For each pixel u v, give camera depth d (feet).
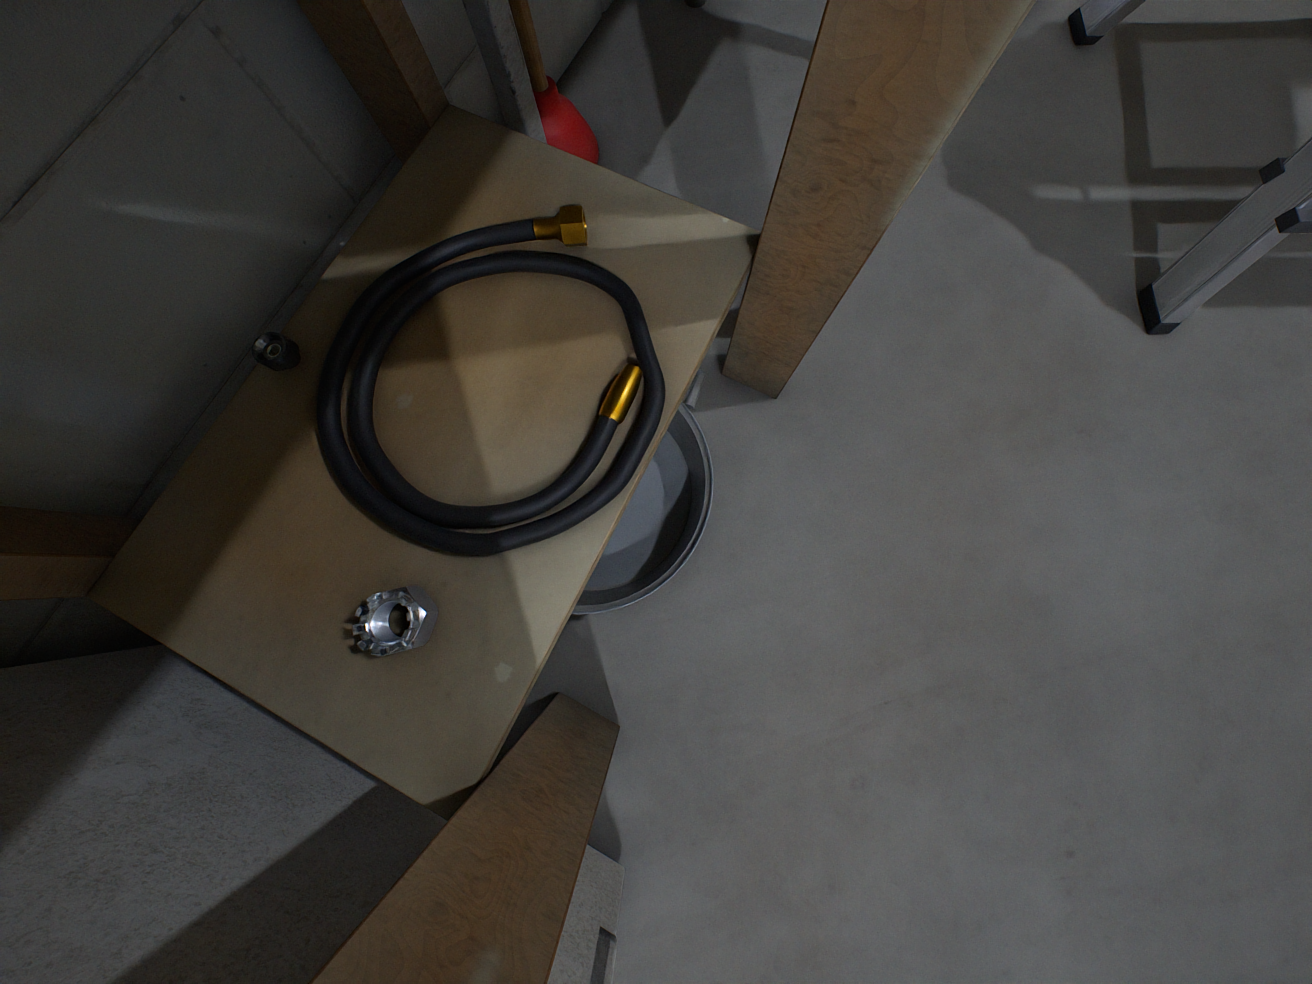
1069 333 2.221
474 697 1.150
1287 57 2.559
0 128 1.027
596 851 1.726
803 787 1.818
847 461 2.102
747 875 1.757
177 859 1.013
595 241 1.432
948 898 1.729
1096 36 2.533
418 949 0.666
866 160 0.960
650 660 1.931
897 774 1.822
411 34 1.350
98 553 1.221
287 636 1.190
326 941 1.003
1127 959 1.679
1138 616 1.935
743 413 2.161
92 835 0.977
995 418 2.134
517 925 0.781
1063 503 2.044
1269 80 2.527
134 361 1.432
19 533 1.136
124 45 1.132
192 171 1.357
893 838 1.775
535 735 1.447
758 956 1.700
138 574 1.231
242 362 1.733
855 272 1.247
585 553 1.223
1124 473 2.068
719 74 2.602
